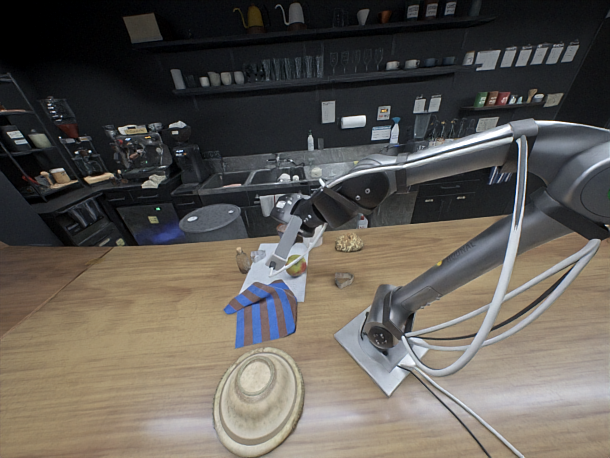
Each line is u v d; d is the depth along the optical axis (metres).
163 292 0.683
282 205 0.512
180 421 0.394
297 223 0.451
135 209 1.898
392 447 0.345
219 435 0.358
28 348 0.546
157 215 1.942
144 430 0.387
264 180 2.311
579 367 0.421
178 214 1.976
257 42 1.728
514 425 0.356
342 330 0.515
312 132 2.188
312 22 1.742
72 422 0.405
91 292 0.707
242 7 1.672
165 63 1.828
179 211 1.933
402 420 0.372
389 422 0.371
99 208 1.693
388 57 1.893
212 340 0.528
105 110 1.984
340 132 2.204
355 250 0.781
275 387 0.381
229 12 1.683
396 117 2.121
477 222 0.900
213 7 1.663
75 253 0.924
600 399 0.377
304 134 2.194
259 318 0.568
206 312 0.602
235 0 1.649
